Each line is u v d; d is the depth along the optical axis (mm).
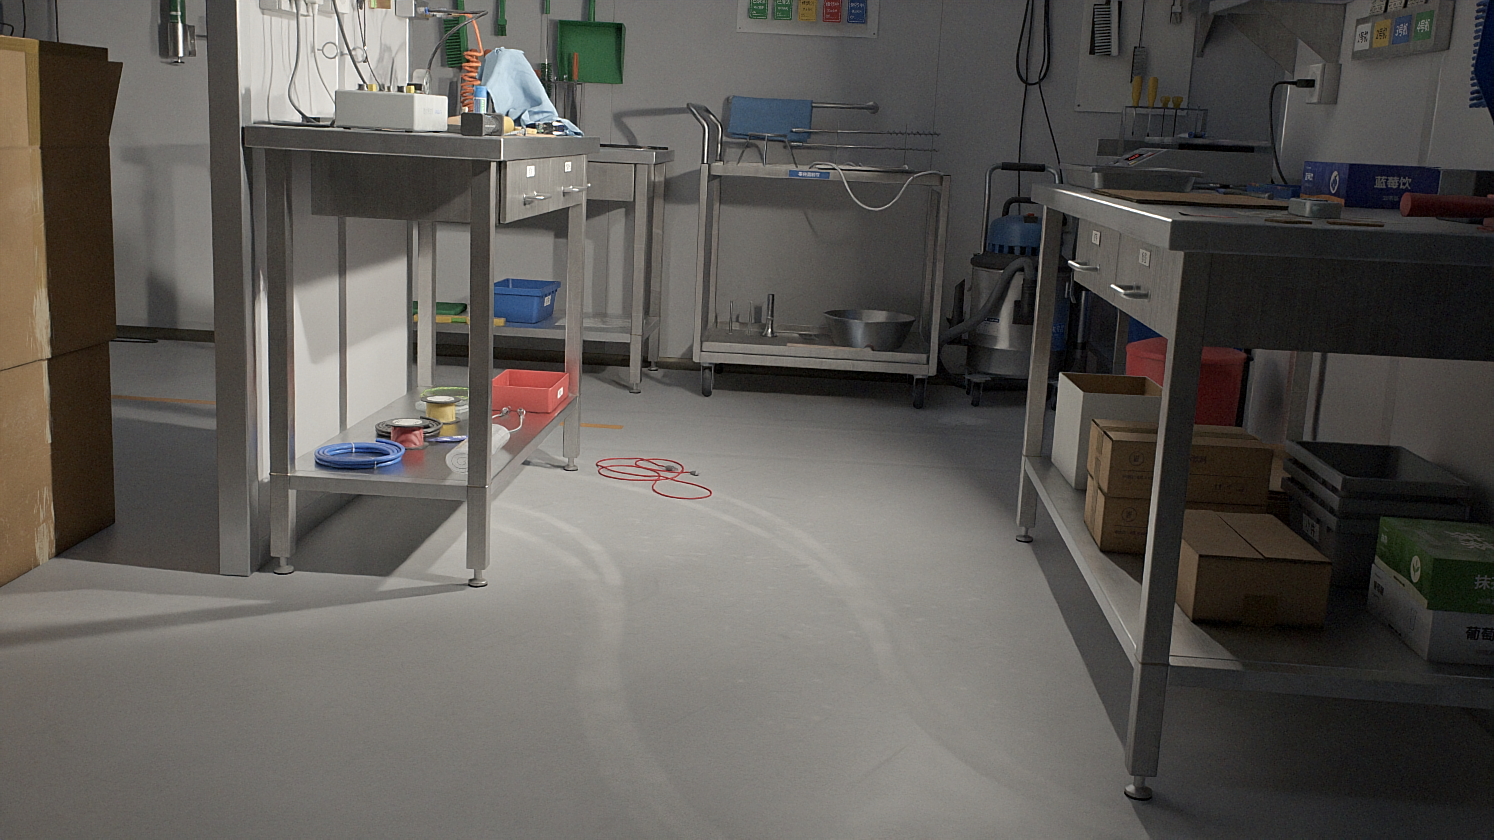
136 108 5446
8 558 2724
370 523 3233
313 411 3124
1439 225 2032
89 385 2996
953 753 2174
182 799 1921
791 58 5254
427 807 1928
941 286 4753
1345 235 1863
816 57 5247
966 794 2041
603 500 3523
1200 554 2180
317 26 3019
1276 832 1978
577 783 2016
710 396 4949
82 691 2254
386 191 2842
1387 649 2120
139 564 2876
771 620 2721
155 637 2491
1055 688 2454
